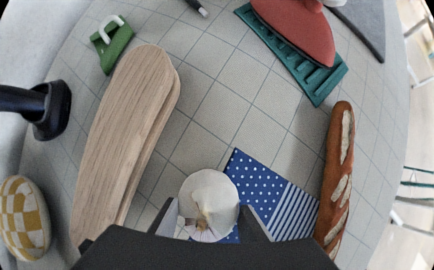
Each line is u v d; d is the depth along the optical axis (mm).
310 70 160
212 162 157
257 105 162
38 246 100
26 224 92
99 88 172
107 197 114
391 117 153
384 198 142
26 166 168
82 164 118
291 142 156
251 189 153
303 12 119
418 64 1075
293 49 163
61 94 147
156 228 67
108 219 115
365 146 152
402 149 147
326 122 157
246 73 166
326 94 156
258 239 70
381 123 153
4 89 67
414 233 833
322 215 131
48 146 169
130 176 143
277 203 151
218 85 165
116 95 122
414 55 1094
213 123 161
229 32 172
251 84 164
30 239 91
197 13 177
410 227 632
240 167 156
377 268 857
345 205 121
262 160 156
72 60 183
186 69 169
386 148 149
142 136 125
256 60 167
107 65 163
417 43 1123
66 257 149
